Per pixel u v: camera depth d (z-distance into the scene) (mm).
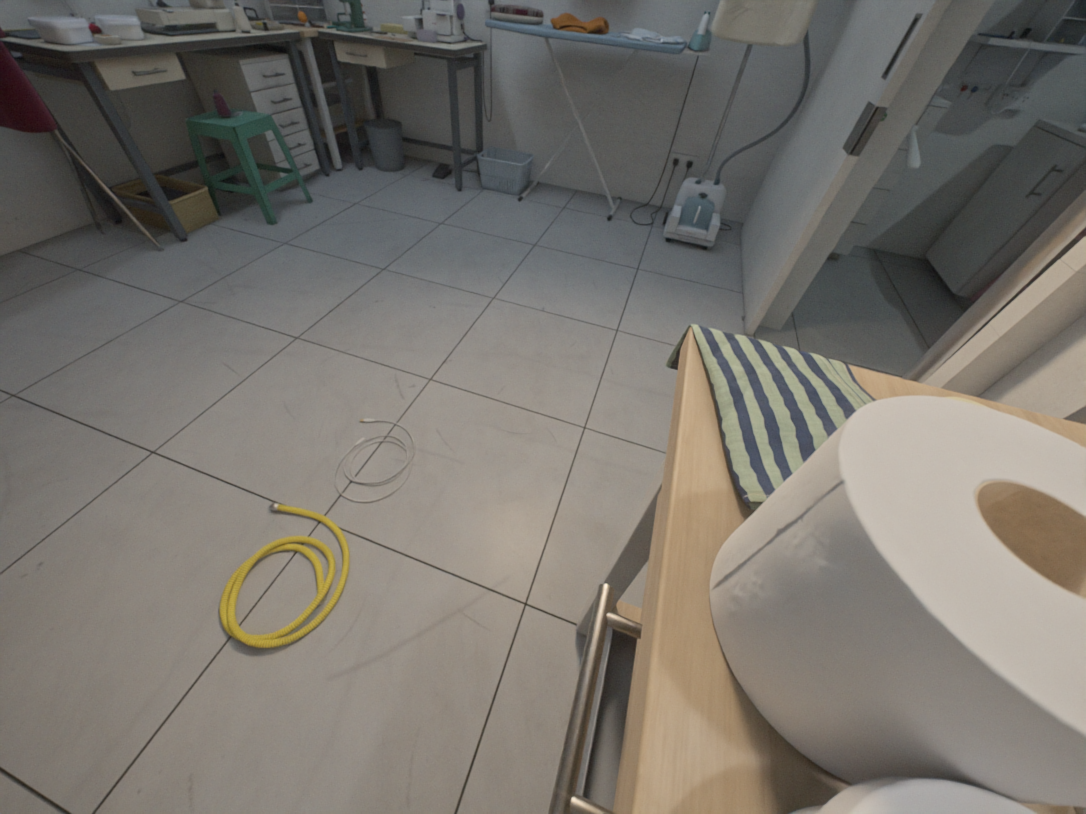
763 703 174
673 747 168
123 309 1647
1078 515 128
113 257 1905
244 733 786
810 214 1453
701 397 315
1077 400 497
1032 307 533
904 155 1983
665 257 2297
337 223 2306
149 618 907
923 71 1193
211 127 1964
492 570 1032
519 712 837
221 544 1030
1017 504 139
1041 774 101
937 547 116
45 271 1790
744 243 2373
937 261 2304
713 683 185
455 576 1018
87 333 1534
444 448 1282
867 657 123
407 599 971
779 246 1698
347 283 1890
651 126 2530
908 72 1129
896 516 122
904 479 132
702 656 192
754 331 1796
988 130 2063
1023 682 94
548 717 835
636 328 1802
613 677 705
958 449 143
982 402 334
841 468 134
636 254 2297
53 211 1966
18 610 900
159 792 724
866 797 114
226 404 1344
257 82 2184
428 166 3060
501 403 1433
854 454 138
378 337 1636
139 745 764
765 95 2256
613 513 1166
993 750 105
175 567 985
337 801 731
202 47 1851
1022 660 97
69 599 922
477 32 2502
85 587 941
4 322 1544
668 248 2379
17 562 968
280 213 2344
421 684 858
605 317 1845
